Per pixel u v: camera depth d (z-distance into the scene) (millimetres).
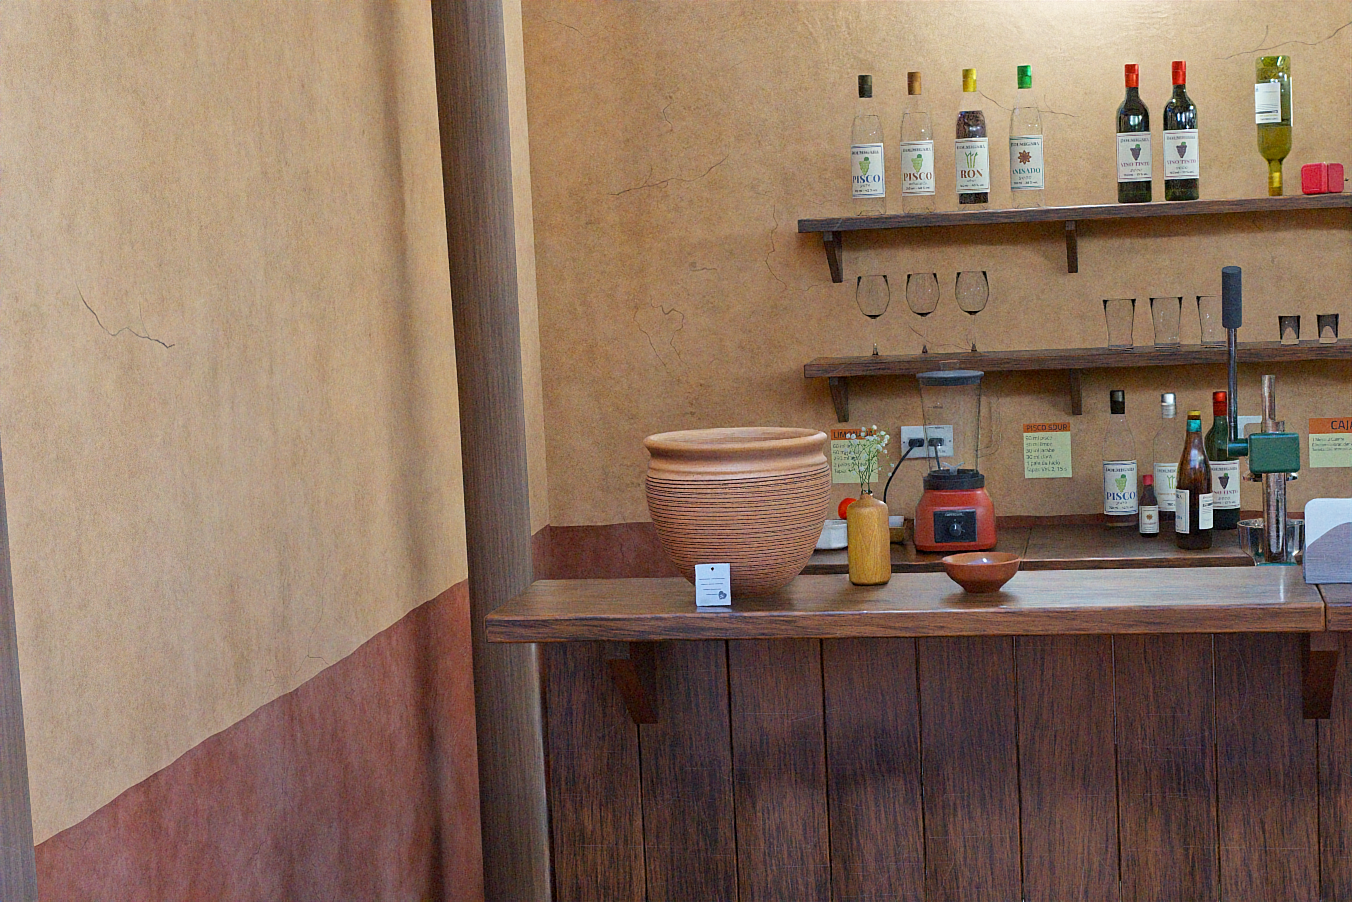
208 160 3661
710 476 3303
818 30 5478
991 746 3449
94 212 3252
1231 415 3554
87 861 3172
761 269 5563
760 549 3324
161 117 3487
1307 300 5352
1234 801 3396
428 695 4709
